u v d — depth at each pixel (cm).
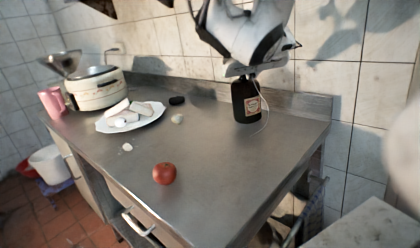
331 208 95.2
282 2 44.9
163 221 52.0
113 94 122.6
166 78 134.5
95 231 154.6
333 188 90.6
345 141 79.6
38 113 138.4
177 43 119.2
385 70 63.7
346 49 68.1
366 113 71.4
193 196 56.9
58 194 195.7
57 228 161.8
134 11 133.8
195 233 47.4
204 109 104.6
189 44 113.3
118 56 171.0
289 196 108.8
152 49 136.9
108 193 134.6
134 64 159.2
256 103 82.6
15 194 205.2
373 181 78.7
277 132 77.6
